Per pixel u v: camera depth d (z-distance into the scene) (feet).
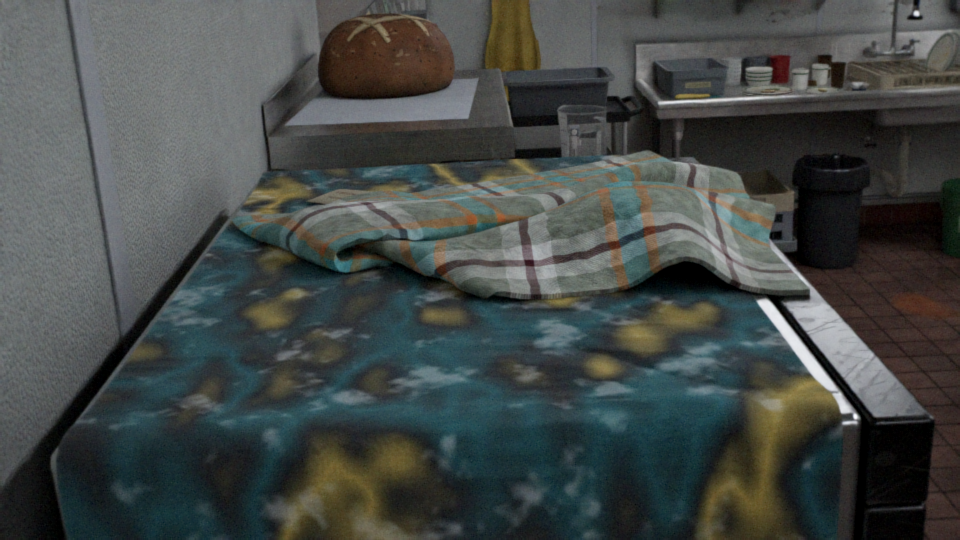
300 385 1.719
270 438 1.541
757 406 1.551
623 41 19.285
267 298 2.118
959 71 17.761
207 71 3.065
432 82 4.547
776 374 1.673
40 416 1.806
